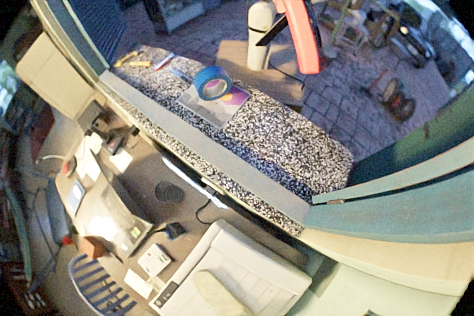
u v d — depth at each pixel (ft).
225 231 1.304
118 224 1.868
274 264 1.203
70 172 2.079
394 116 5.524
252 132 1.691
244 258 1.222
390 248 0.402
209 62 6.154
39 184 4.352
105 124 2.386
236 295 1.178
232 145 1.646
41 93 2.898
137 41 7.154
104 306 3.016
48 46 2.051
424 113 5.986
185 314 1.083
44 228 3.665
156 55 2.134
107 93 1.923
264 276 1.168
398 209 0.411
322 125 5.261
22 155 4.879
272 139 1.669
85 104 5.732
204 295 1.116
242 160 1.499
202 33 6.978
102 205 1.943
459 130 0.762
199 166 1.580
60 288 2.724
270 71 2.267
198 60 6.213
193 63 2.027
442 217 0.177
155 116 1.647
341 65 6.419
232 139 1.666
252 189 1.420
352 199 3.733
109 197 1.983
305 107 5.473
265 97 1.832
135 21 8.404
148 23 7.952
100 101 5.710
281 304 1.134
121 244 1.783
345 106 5.571
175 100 1.823
